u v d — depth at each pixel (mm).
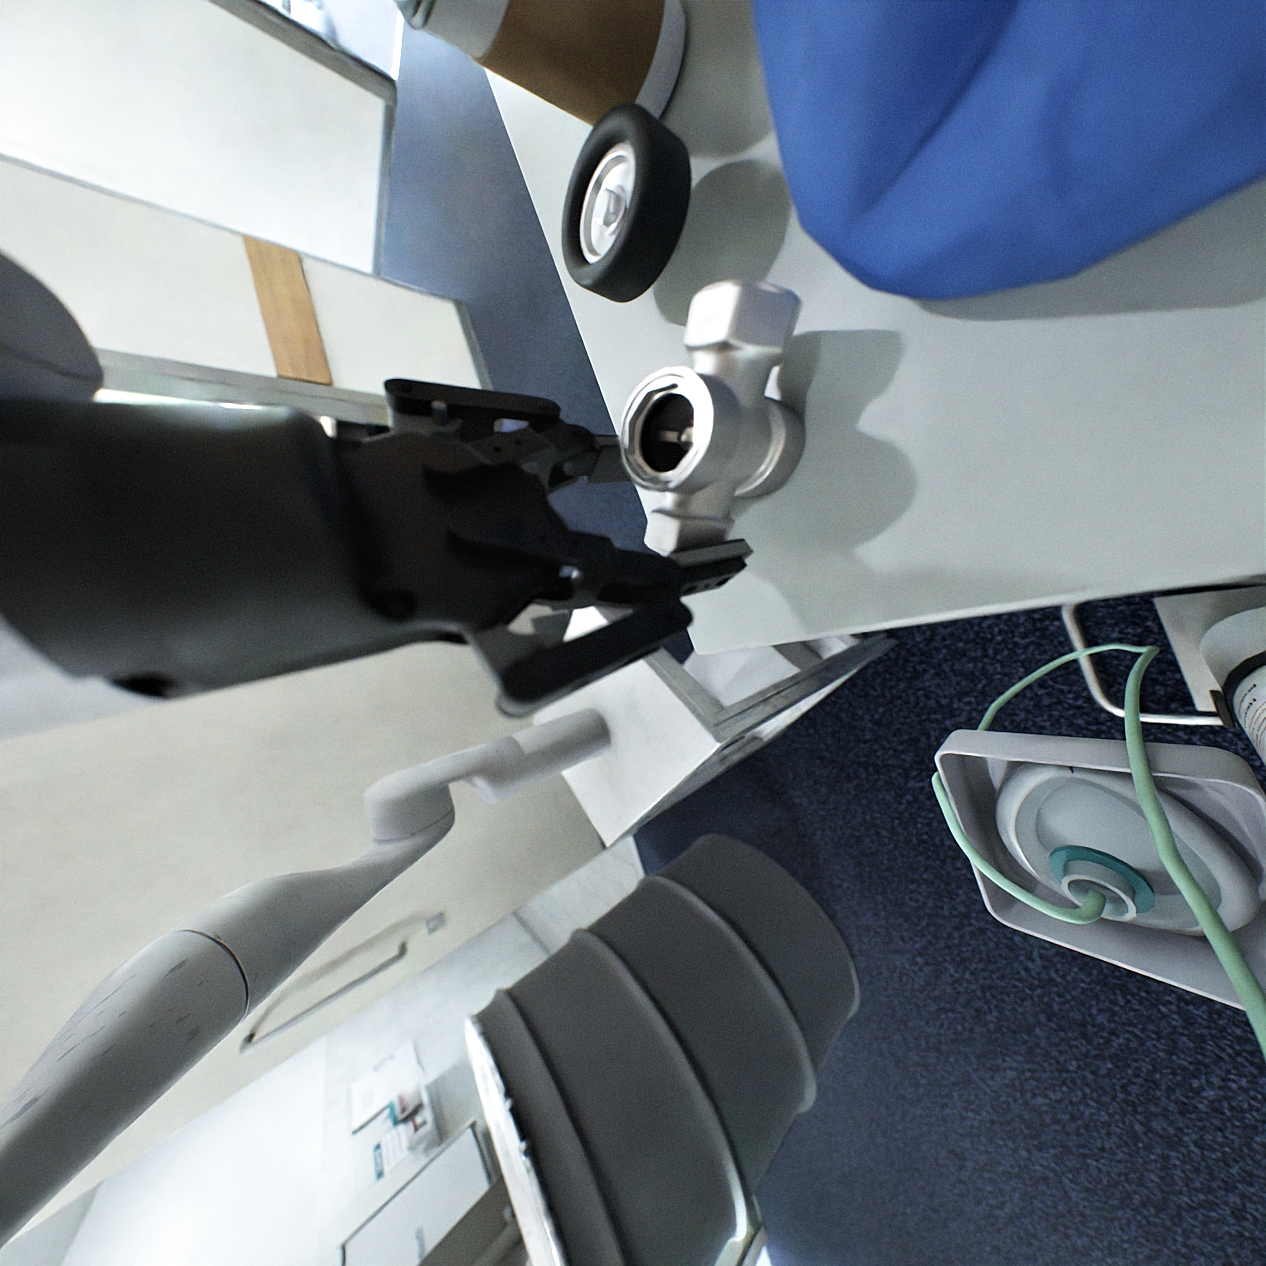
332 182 2655
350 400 1668
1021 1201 874
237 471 69
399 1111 2219
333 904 340
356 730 1315
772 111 105
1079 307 98
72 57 1954
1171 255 87
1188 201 71
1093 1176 767
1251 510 85
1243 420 84
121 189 2446
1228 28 52
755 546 180
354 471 105
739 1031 871
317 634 82
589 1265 606
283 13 2011
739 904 1101
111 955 930
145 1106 224
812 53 82
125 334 1322
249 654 78
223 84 2146
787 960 1007
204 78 2112
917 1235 1093
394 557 97
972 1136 928
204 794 1085
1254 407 83
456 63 1768
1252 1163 612
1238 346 83
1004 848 309
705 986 919
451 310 2121
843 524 149
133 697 75
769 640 183
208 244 1545
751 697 542
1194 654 532
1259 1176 609
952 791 293
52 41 1898
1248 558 87
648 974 931
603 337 230
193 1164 2291
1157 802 193
